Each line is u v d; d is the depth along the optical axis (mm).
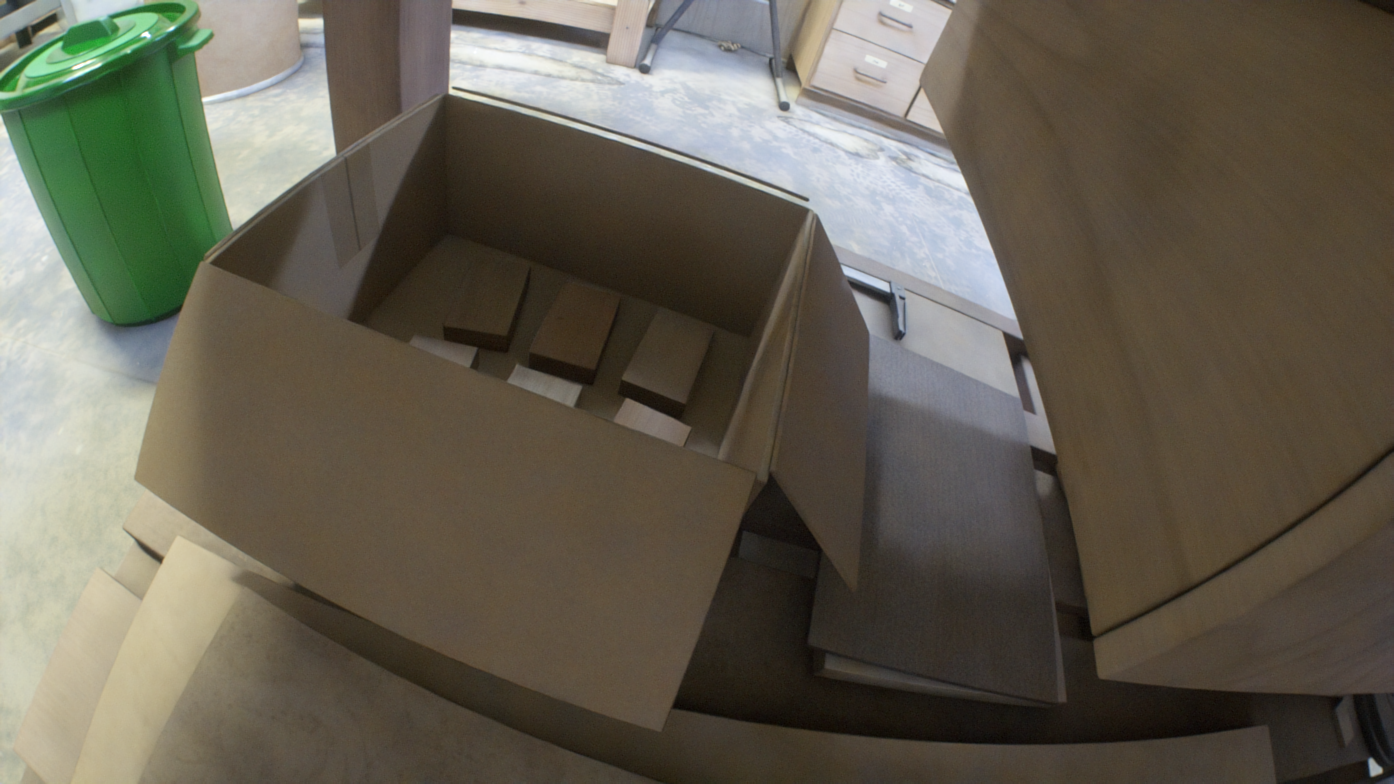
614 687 208
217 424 202
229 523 198
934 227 1329
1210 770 296
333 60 393
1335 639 86
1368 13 54
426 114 359
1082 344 163
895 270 643
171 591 216
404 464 209
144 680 182
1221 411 102
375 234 360
